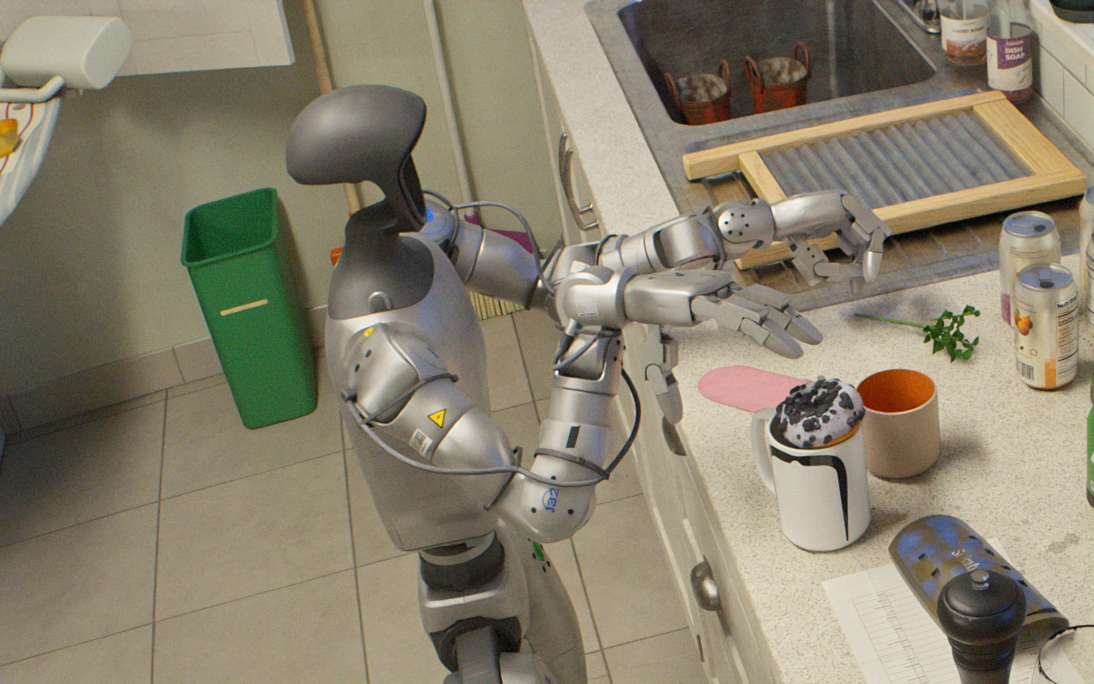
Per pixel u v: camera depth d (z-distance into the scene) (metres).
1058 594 1.546
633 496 3.203
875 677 1.474
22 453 3.446
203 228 3.373
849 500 1.569
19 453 3.447
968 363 1.831
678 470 2.339
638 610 2.959
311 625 2.964
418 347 1.515
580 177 2.827
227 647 2.929
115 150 3.226
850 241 1.853
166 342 3.537
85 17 2.631
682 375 1.838
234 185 3.379
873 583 1.566
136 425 3.495
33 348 3.416
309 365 3.492
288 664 2.888
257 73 3.248
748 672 2.114
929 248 2.029
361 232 1.544
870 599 1.549
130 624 2.989
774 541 1.618
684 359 1.862
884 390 1.695
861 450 1.556
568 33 2.616
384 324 1.536
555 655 2.054
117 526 3.221
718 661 2.492
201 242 3.378
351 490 3.264
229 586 3.059
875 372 1.678
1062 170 2.095
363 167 1.474
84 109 3.145
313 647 2.920
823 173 2.136
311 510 3.222
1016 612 1.182
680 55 2.788
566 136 2.527
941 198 2.050
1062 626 1.514
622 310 1.494
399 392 1.501
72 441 3.466
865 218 1.800
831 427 1.510
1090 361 1.826
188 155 3.298
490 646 1.808
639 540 3.104
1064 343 1.746
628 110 2.369
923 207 2.034
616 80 2.455
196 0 2.845
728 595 2.110
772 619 1.536
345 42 3.281
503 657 1.812
